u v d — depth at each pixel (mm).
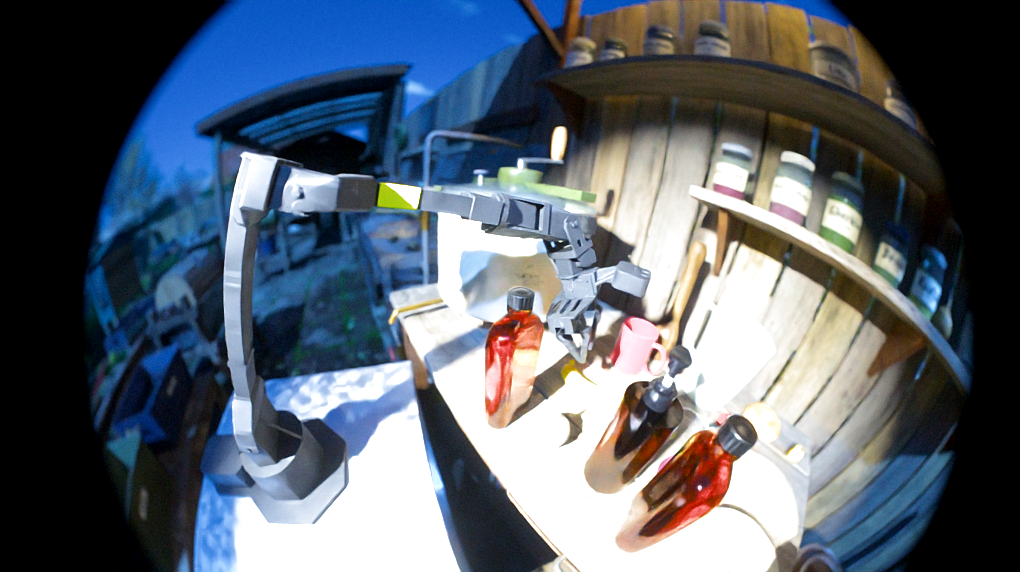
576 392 444
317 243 3802
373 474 313
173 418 302
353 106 2756
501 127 997
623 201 702
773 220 280
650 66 334
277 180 110
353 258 3163
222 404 680
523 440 364
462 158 1351
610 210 749
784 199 268
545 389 462
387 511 271
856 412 262
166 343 456
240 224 114
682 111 454
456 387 437
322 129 3263
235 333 147
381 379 482
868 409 230
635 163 625
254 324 1306
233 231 113
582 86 547
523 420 396
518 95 879
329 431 343
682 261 631
